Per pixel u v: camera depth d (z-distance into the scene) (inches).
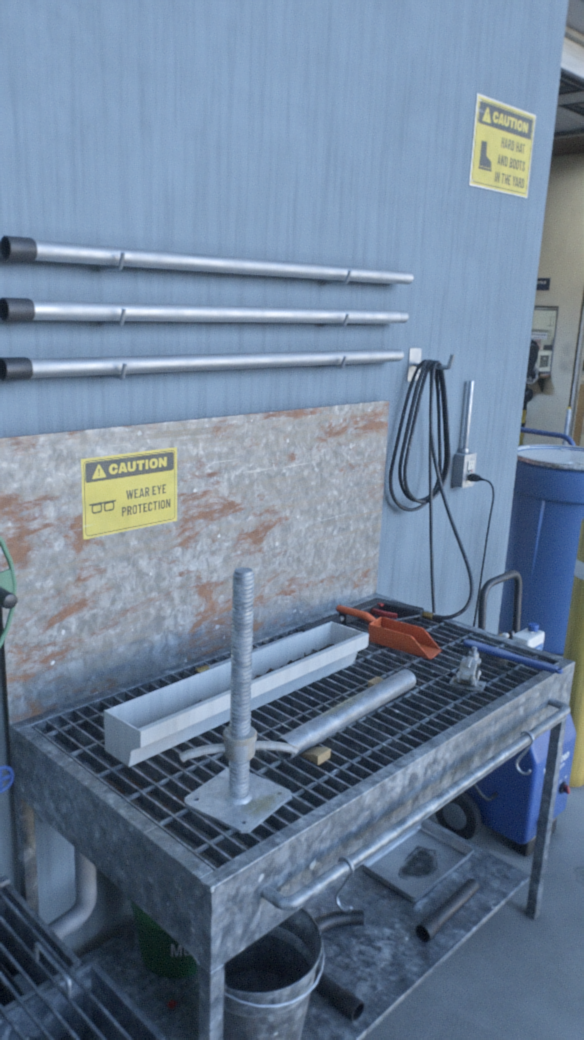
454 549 114.71
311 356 81.98
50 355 64.23
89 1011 62.06
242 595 53.72
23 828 69.08
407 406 97.16
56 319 61.71
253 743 56.95
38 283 62.25
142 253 65.43
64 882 76.60
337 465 90.55
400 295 94.06
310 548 90.24
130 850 55.99
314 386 86.87
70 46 60.15
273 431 82.20
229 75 70.74
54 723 69.09
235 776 57.35
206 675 70.78
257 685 68.78
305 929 70.37
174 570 76.66
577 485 149.69
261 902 53.38
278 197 77.68
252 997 62.33
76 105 61.43
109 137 63.91
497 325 110.38
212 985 51.51
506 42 98.38
